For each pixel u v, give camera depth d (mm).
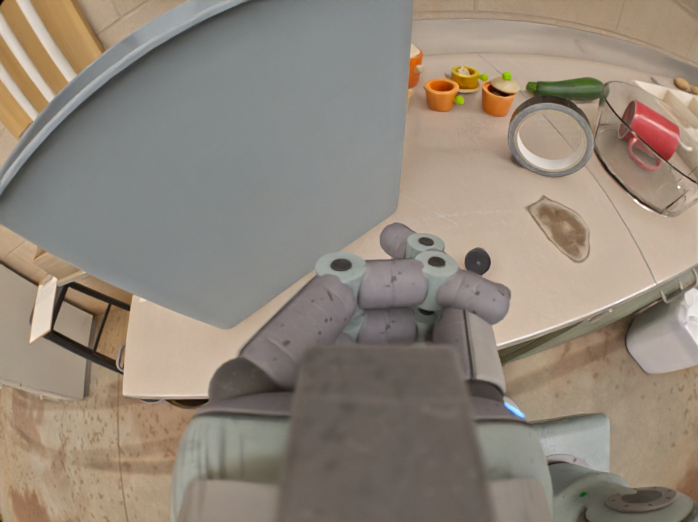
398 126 216
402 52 156
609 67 503
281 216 213
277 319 63
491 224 312
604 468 212
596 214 298
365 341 90
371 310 94
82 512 772
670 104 383
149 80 84
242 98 122
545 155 355
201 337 295
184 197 143
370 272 79
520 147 327
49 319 662
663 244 259
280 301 304
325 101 156
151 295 177
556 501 157
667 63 449
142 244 142
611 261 265
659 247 258
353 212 276
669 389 772
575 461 228
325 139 181
